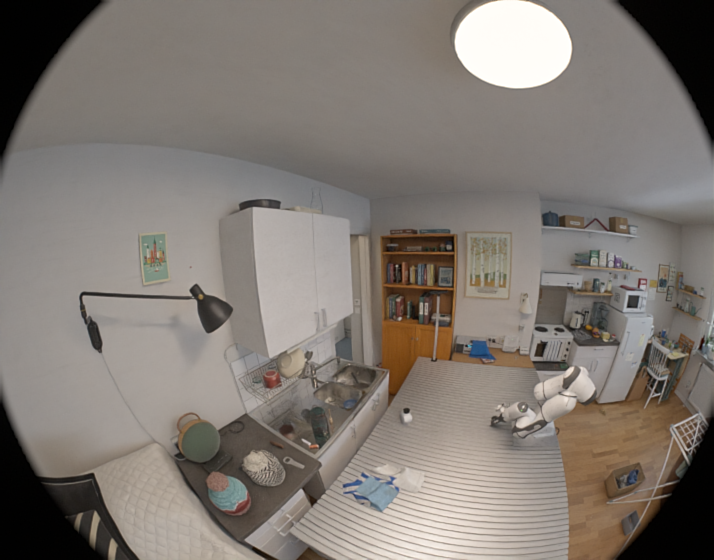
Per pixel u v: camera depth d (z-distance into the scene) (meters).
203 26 0.155
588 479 0.512
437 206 2.185
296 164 1.263
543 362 1.825
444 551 0.324
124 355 0.516
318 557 0.567
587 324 1.752
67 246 0.270
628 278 1.288
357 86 0.548
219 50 0.259
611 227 1.370
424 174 1.564
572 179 1.041
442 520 0.485
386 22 0.263
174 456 0.579
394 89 0.563
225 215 1.008
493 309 2.051
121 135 0.361
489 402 1.234
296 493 0.642
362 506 0.620
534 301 1.804
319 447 0.912
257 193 1.183
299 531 0.464
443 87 0.519
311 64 0.417
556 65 0.183
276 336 0.961
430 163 1.312
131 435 0.429
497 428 0.975
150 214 0.633
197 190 0.835
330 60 0.409
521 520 0.328
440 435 1.038
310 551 0.611
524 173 1.218
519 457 0.697
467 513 0.486
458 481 0.685
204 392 0.877
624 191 0.786
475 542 0.318
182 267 0.812
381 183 1.854
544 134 0.633
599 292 1.535
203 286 0.922
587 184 1.017
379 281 2.675
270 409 1.192
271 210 0.901
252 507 0.477
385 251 2.363
